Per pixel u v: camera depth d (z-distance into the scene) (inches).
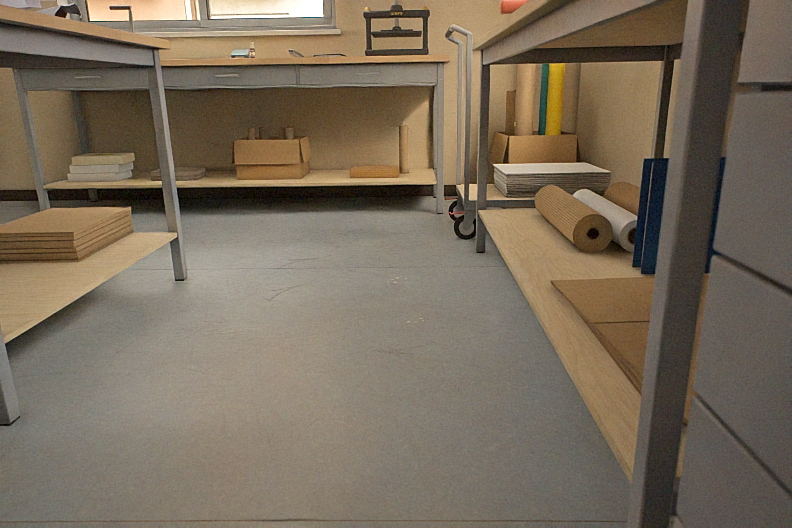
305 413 52.70
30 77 130.13
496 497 41.46
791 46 17.86
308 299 81.78
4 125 157.75
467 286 86.06
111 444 48.62
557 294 58.96
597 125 136.96
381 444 47.88
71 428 51.09
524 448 47.04
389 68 127.86
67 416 53.01
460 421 51.00
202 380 59.14
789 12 17.96
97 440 49.23
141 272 95.64
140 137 157.84
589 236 74.45
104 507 41.23
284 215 138.43
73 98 152.29
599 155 135.67
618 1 33.28
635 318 50.11
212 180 141.34
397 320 73.72
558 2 44.48
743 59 20.39
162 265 99.37
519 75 132.27
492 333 69.30
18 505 41.66
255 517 39.93
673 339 27.16
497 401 54.17
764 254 19.26
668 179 26.29
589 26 38.91
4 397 50.87
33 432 50.61
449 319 73.76
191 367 62.01
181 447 48.00
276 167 140.31
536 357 62.92
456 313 75.70
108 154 144.10
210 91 154.00
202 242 114.38
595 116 138.38
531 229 86.49
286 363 62.51
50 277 67.40
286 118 155.54
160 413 53.18
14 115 156.93
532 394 55.32
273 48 150.59
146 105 155.40
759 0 19.47
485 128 97.37
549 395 55.09
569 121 154.19
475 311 76.28
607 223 72.55
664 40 83.65
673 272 26.23
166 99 154.84
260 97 154.15
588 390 40.15
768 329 19.09
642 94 110.51
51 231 72.80
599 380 41.50
